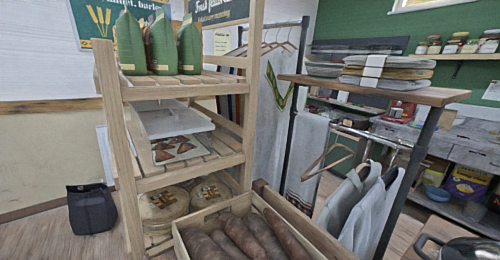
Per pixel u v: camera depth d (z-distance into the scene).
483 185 1.748
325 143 0.864
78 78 1.592
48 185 1.700
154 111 0.785
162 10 0.574
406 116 1.895
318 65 0.734
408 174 0.611
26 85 1.452
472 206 1.770
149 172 0.583
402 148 0.614
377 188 0.608
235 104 0.975
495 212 1.714
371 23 2.365
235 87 0.633
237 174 1.126
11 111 1.439
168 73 0.624
